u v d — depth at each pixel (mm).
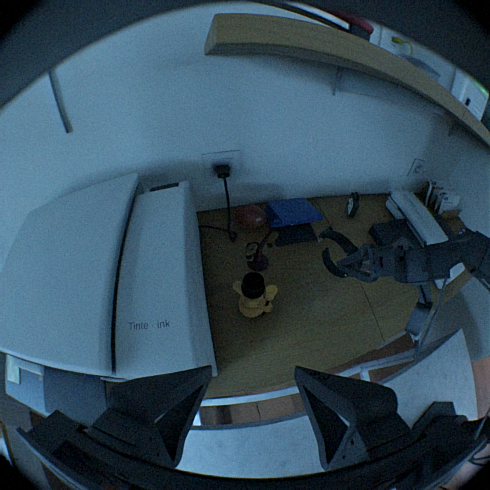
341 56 80
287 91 333
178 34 195
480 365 667
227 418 790
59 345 143
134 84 251
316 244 489
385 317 367
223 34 65
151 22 157
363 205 588
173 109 321
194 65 257
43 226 260
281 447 227
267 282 426
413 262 210
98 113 267
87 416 169
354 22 86
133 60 210
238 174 481
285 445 230
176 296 215
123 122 306
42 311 163
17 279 184
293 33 68
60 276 199
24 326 142
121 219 268
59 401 166
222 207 569
